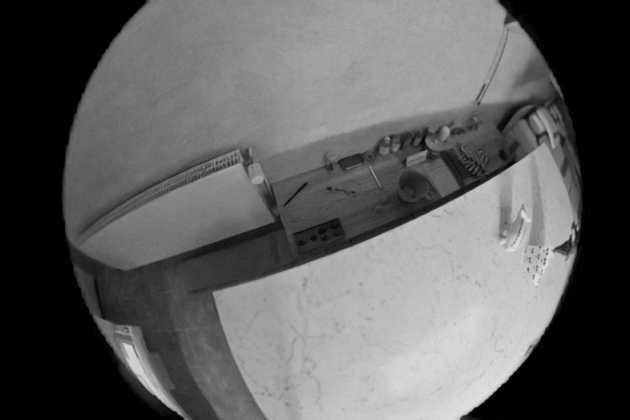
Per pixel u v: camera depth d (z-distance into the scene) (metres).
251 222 1.167
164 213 0.773
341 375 0.397
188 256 1.371
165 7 0.225
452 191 1.068
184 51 0.390
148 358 0.667
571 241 0.240
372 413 0.327
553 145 0.912
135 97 0.404
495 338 0.382
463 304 0.458
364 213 1.028
